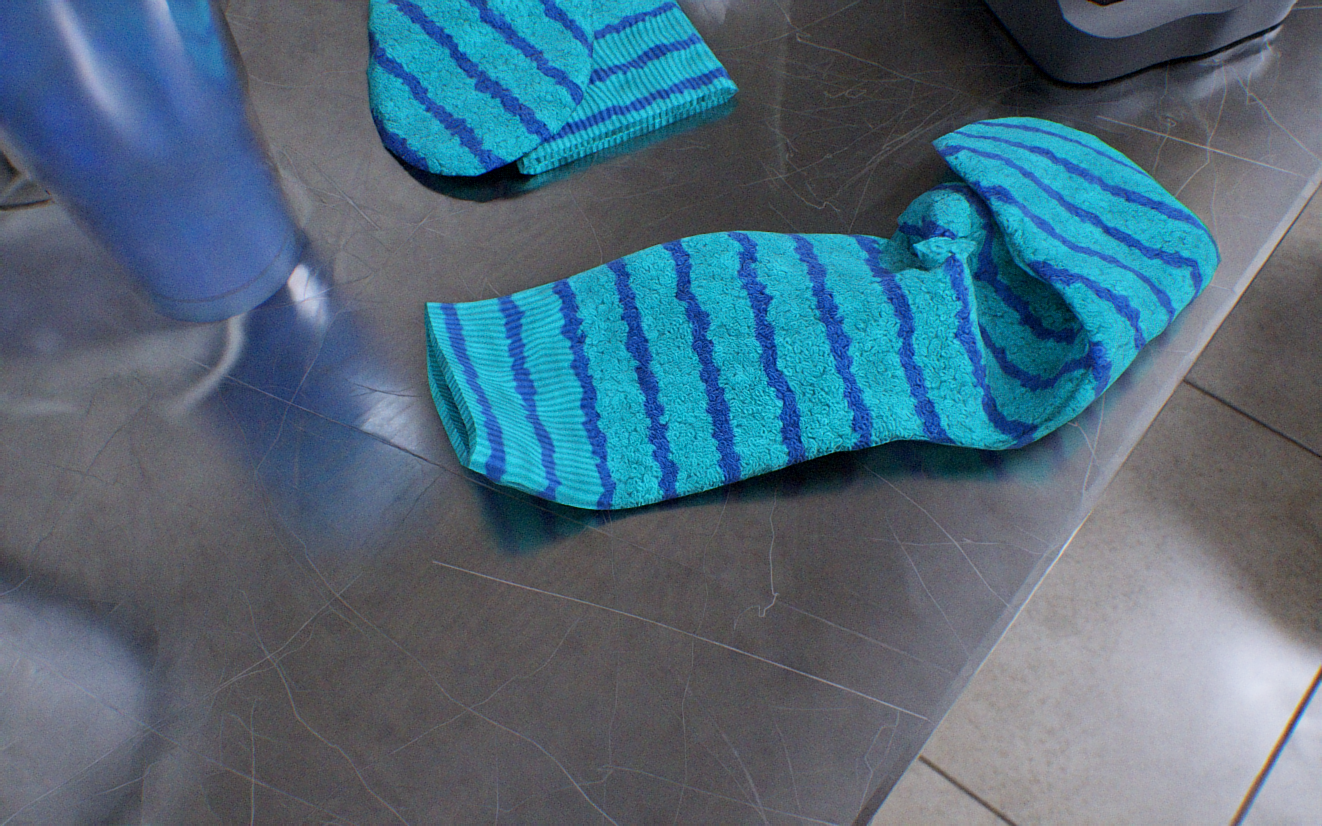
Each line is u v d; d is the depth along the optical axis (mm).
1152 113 413
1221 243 385
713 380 347
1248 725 1142
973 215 354
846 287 347
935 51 432
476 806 308
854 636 326
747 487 350
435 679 325
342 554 344
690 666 324
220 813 310
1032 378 353
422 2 430
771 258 362
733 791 307
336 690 325
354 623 334
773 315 347
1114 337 327
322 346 380
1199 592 1209
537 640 329
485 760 314
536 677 324
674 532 344
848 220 396
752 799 306
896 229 393
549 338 367
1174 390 373
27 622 338
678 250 365
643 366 355
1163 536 1240
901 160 408
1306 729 1138
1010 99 419
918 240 371
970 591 331
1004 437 340
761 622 329
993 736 1147
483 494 352
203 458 362
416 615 334
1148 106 415
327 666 328
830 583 334
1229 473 1272
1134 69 420
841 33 438
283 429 365
